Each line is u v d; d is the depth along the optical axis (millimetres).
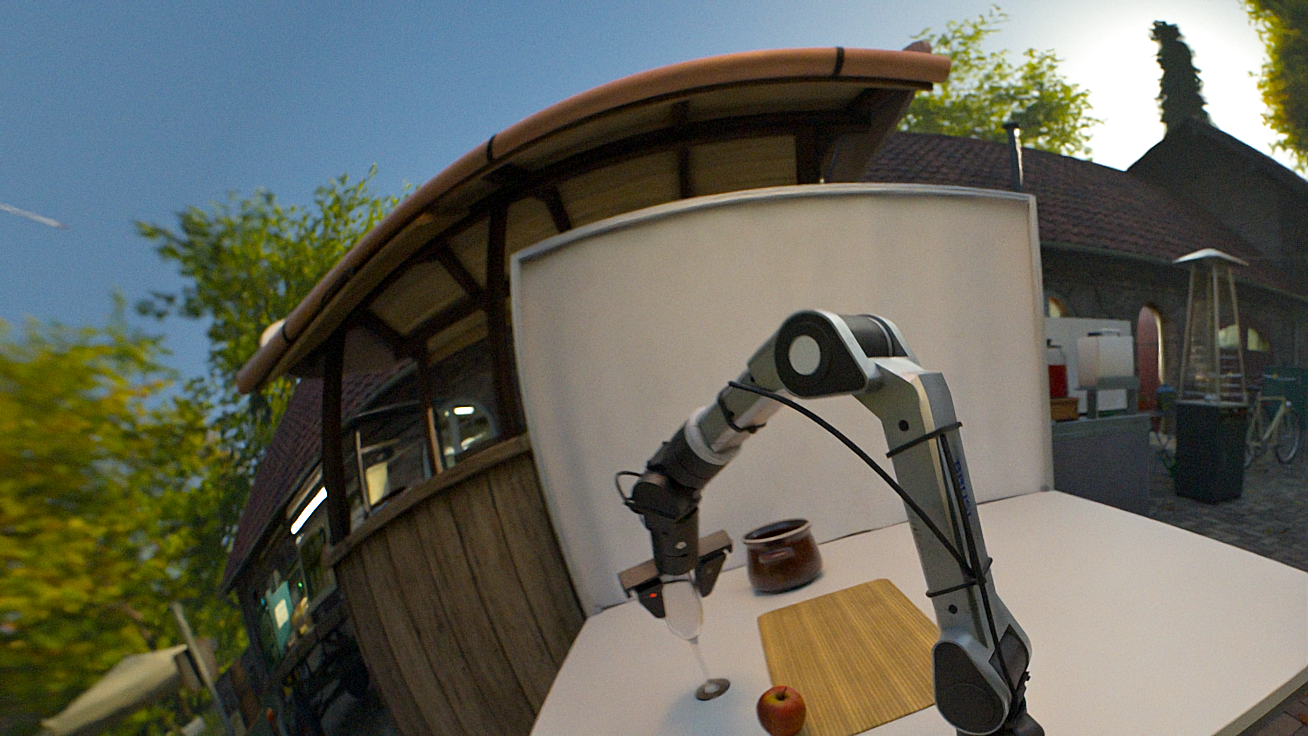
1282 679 587
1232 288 3374
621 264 771
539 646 1087
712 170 1256
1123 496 2547
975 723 397
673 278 851
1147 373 7957
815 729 580
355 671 1996
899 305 1146
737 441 398
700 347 945
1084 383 2312
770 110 914
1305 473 5100
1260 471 5205
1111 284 6171
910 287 1138
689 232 819
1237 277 6625
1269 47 10748
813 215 941
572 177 684
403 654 804
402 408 1624
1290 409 5629
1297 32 8057
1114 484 2485
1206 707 559
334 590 1216
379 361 745
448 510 816
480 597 945
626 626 921
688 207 771
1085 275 5856
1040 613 812
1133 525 1183
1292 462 5694
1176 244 6491
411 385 2323
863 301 1087
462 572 890
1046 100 13480
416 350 1014
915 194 1033
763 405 352
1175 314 6917
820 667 709
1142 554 1008
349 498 1303
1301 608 746
